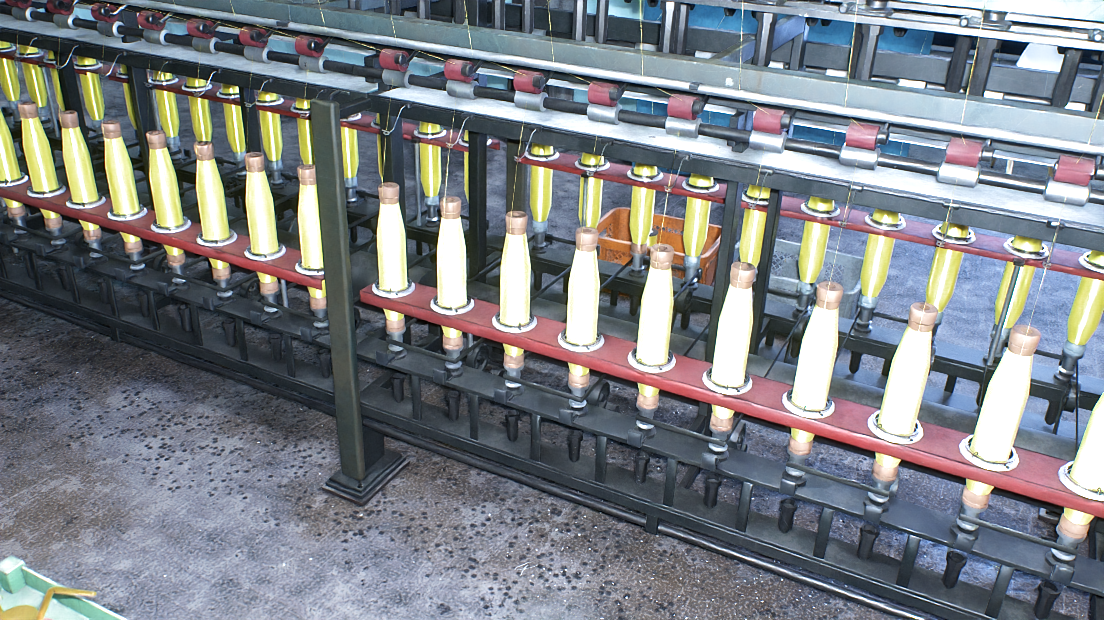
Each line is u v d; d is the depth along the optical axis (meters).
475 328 2.111
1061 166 1.501
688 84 1.537
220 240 2.439
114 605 2.124
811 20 1.818
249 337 3.251
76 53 2.579
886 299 3.722
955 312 3.641
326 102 2.030
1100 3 1.283
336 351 2.327
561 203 4.550
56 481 2.511
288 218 2.994
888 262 2.441
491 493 2.536
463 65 1.922
